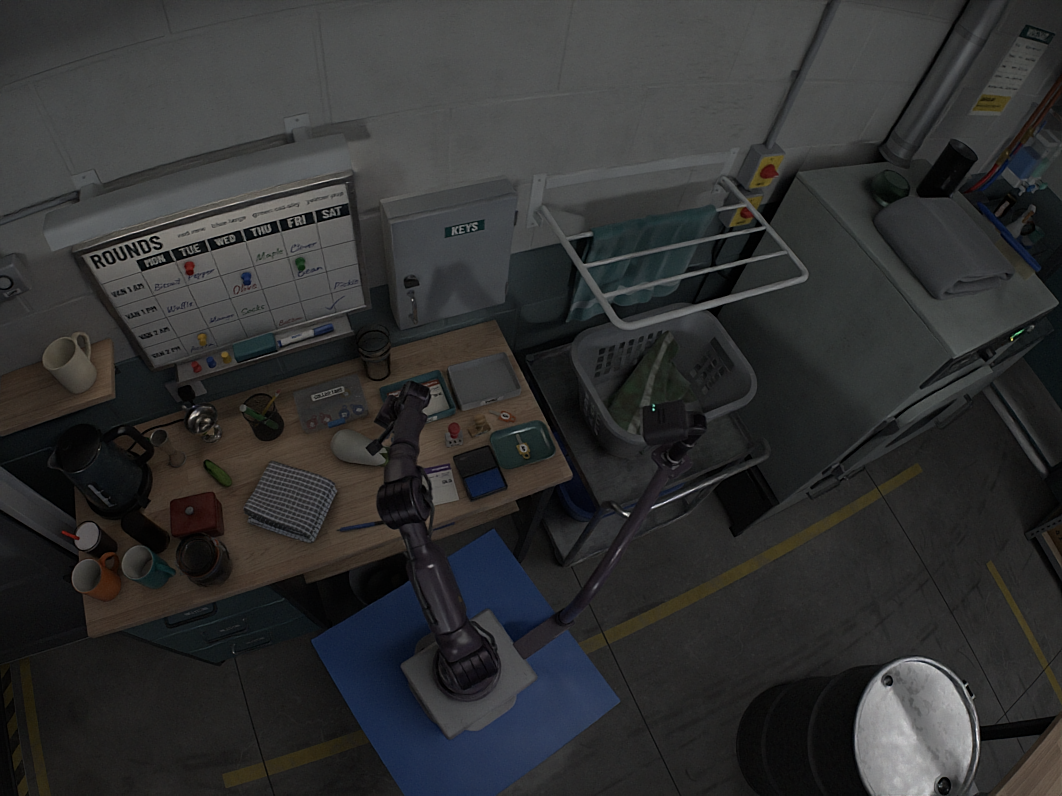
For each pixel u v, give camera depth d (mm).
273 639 1757
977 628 2176
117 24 638
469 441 1440
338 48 831
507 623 1267
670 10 995
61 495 1446
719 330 1638
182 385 1217
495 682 1018
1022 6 1262
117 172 825
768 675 2028
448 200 1152
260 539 1251
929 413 1577
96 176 807
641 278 1532
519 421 1484
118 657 1792
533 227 1400
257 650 1892
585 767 1812
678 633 2091
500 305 1613
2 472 1019
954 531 2429
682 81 1169
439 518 1329
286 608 1521
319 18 775
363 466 1374
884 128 1581
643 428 908
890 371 1399
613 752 1846
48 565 1267
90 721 1655
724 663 2043
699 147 1371
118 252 935
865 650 2101
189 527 1176
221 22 713
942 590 2264
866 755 1256
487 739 1131
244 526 1261
